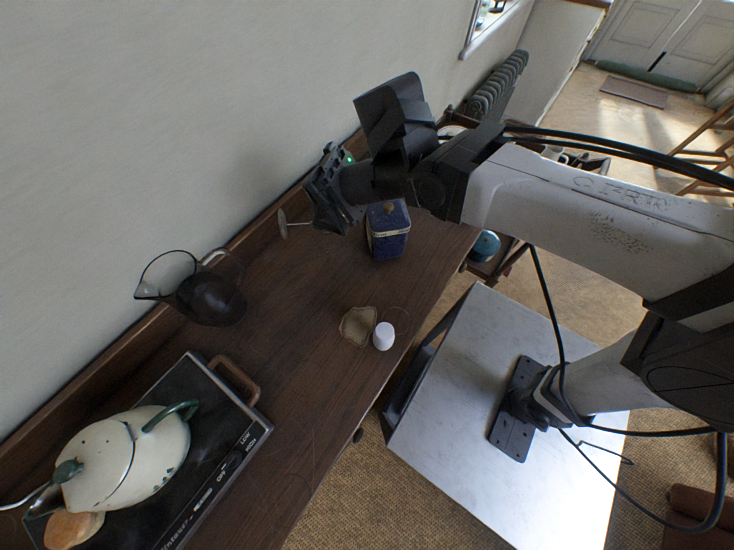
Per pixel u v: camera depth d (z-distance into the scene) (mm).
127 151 351
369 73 679
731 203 1810
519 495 425
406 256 624
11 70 243
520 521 409
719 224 134
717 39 2233
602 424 470
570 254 187
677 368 161
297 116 560
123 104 323
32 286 342
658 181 1923
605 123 2269
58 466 282
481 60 1350
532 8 1614
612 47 2638
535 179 181
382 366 506
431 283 589
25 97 258
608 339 1379
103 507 302
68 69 272
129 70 311
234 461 391
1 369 359
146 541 357
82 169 323
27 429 400
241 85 429
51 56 258
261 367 510
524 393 394
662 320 209
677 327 177
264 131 512
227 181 504
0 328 336
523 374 504
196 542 389
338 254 631
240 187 536
